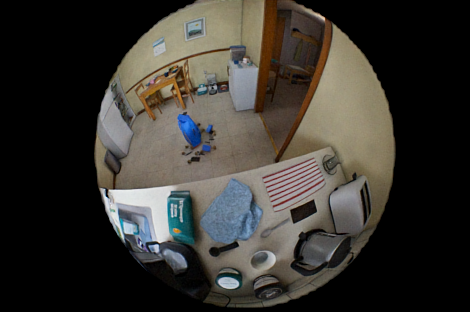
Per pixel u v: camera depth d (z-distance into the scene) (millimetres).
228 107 2011
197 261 245
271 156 1539
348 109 362
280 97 2255
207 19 917
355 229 179
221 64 1993
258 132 1735
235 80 1445
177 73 1464
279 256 293
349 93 317
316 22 851
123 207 289
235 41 1575
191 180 1333
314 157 513
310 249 231
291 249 305
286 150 1172
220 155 1524
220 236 306
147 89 1313
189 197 373
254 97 1796
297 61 2266
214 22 1041
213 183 442
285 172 469
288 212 388
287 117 1939
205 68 1961
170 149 1543
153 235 280
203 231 342
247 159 1508
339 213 305
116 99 1029
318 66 437
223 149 1571
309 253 220
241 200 397
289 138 1038
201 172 1394
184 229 296
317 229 321
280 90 2417
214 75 2051
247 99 1800
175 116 1910
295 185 442
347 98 344
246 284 215
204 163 1458
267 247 318
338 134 479
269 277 216
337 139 494
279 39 2012
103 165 645
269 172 473
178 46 1248
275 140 1673
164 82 1339
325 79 446
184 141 1622
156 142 1602
